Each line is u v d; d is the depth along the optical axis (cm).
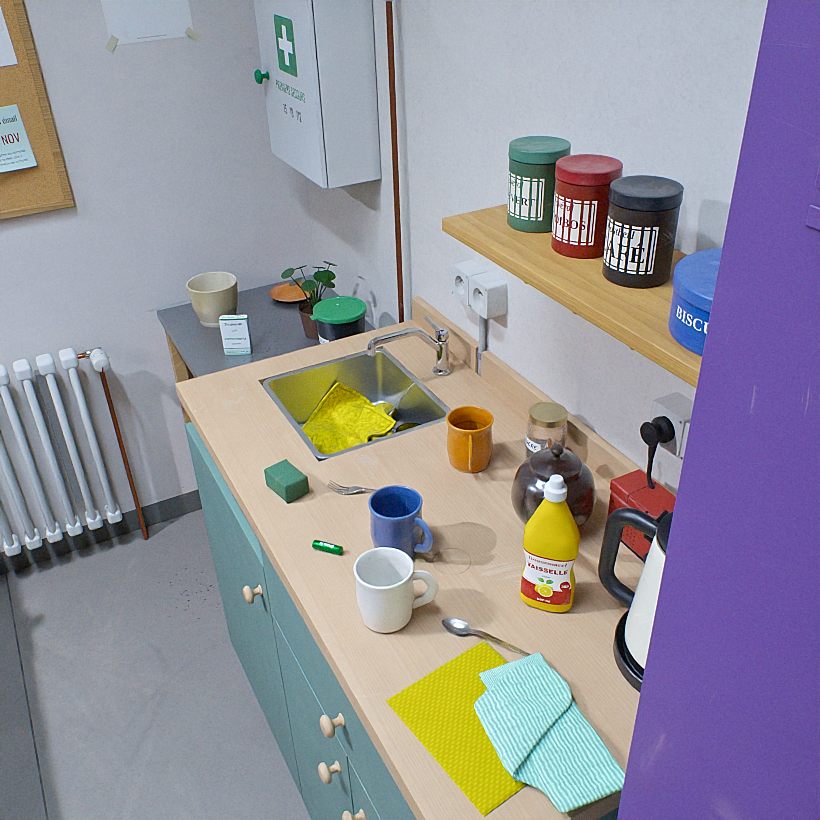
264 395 174.0
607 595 123.7
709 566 62.4
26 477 248.9
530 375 163.7
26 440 238.9
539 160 118.8
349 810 137.0
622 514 108.5
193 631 238.5
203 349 221.1
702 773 70.8
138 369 249.5
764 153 47.8
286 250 254.0
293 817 190.6
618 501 130.5
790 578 55.3
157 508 275.9
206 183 232.8
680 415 121.3
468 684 110.9
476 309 166.1
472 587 125.9
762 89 46.8
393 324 217.7
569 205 113.1
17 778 201.0
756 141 48.1
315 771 157.1
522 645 116.2
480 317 171.4
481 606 122.6
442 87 162.9
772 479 54.3
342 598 124.8
